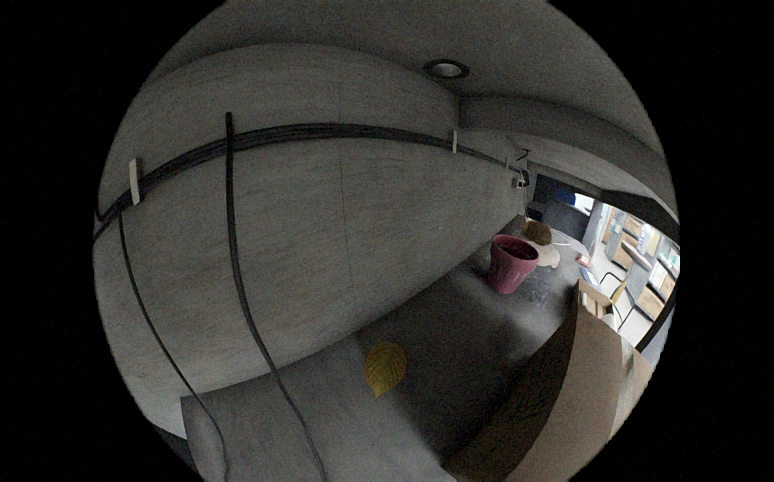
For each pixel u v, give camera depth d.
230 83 0.055
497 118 0.198
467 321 0.323
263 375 0.195
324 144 0.149
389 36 0.079
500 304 0.355
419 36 0.076
